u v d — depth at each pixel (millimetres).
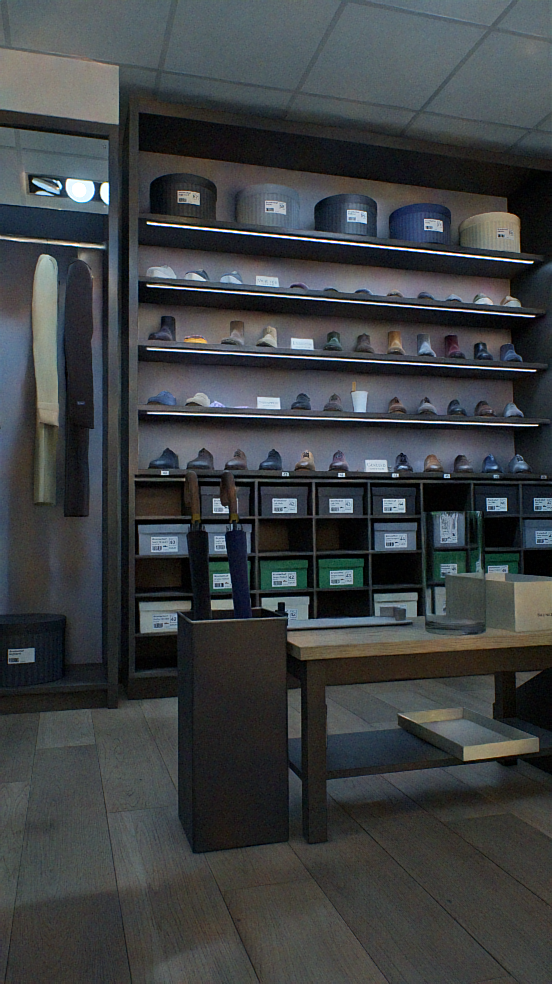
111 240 3003
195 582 1833
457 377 3940
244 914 1343
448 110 3405
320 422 3605
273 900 1393
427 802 1885
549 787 1981
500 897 1394
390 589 3572
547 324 3745
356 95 3281
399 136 3629
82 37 2869
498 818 1774
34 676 2894
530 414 3881
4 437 3308
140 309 3504
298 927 1297
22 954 1220
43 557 3327
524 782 2022
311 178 3778
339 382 3761
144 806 1877
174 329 3438
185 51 2964
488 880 1462
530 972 1155
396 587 3352
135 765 2206
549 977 1141
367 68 3086
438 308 3614
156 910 1360
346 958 1201
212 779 1616
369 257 3712
